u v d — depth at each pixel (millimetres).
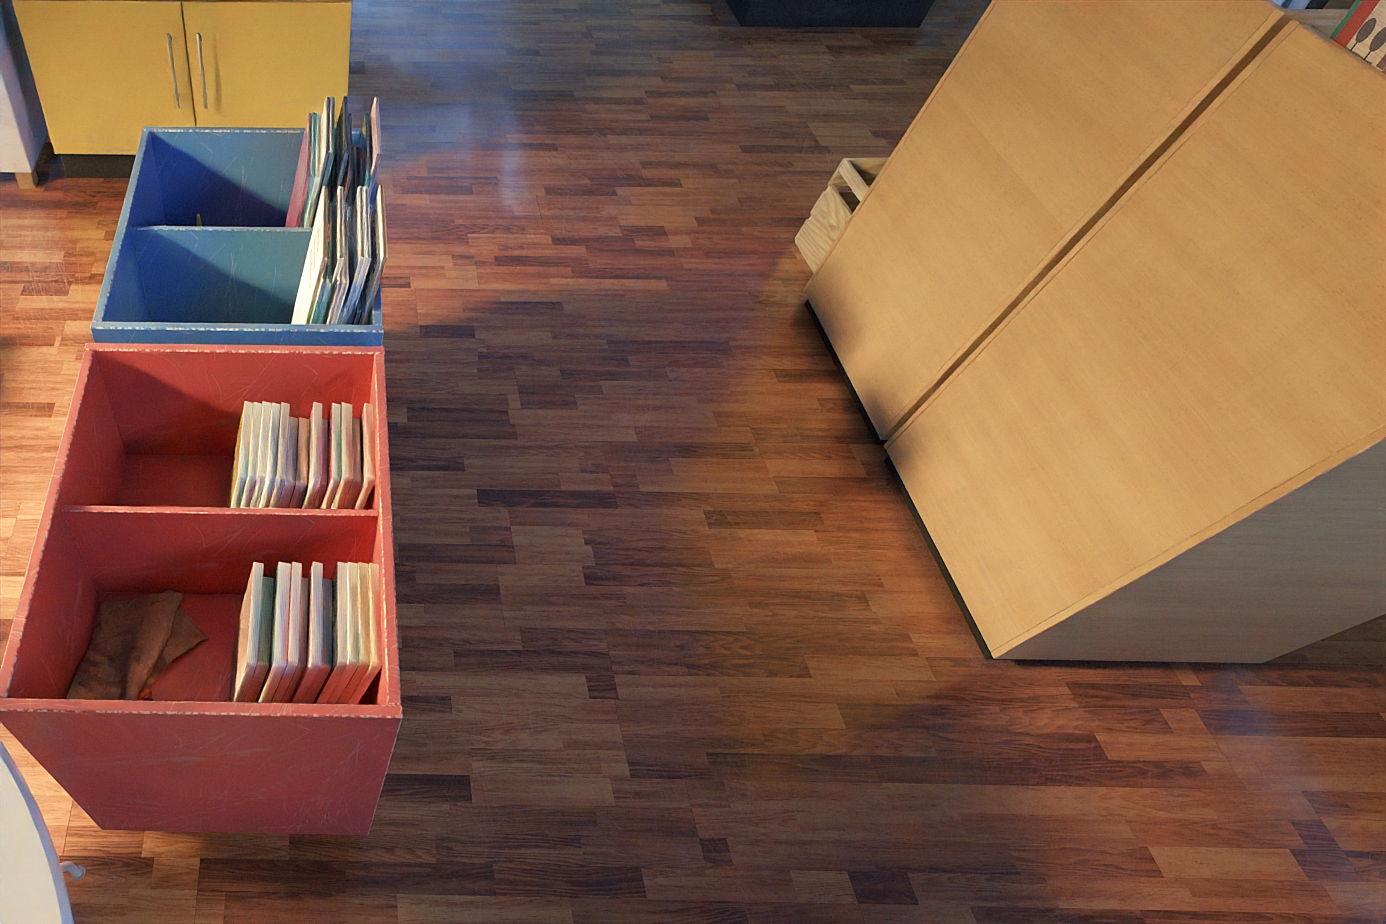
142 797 1001
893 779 1316
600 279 2056
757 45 2788
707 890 1219
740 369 1867
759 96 2587
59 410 1795
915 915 1199
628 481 1676
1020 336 1363
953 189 1513
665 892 1218
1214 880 1226
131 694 944
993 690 1406
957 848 1254
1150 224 1152
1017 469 1364
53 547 883
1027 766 1328
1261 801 1294
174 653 1002
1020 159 1369
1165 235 1131
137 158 1285
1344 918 1195
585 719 1376
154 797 1000
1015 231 1376
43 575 852
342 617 844
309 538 946
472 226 2187
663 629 1476
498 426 1765
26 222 2201
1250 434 1024
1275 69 1004
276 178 1402
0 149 2186
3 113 2101
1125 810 1287
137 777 927
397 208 2236
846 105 2553
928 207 1575
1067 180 1282
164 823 1117
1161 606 1232
